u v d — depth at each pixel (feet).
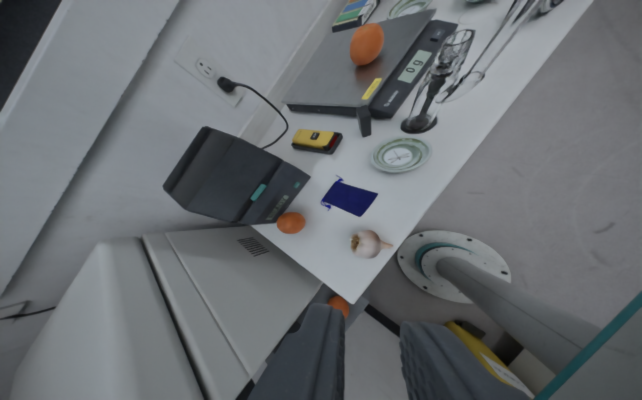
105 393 0.403
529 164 2.547
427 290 2.594
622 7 2.540
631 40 2.402
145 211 1.086
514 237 2.411
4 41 0.531
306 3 1.095
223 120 1.127
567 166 2.358
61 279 0.954
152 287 0.663
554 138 2.497
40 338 0.789
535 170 2.499
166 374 0.442
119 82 0.689
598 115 2.353
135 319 0.534
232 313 0.692
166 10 0.674
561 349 0.824
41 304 0.951
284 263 1.278
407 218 0.722
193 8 0.742
